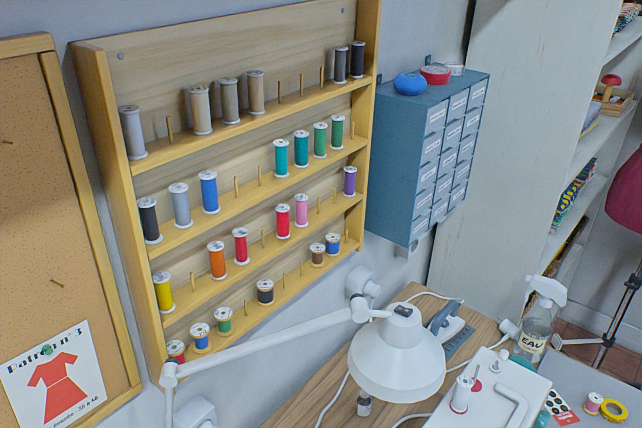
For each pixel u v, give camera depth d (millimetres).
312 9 750
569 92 1106
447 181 1101
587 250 2246
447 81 1001
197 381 868
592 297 2322
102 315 640
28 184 507
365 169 964
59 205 541
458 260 1488
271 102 738
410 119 920
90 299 616
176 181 662
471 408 762
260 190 752
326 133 893
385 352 656
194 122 622
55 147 515
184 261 727
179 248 710
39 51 467
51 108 498
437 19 1082
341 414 1088
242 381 983
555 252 1558
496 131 1250
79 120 537
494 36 1160
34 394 600
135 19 546
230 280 756
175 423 839
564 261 2087
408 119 923
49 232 543
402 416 1088
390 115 945
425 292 1431
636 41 1766
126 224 587
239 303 869
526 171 1243
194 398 875
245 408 1029
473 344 1273
